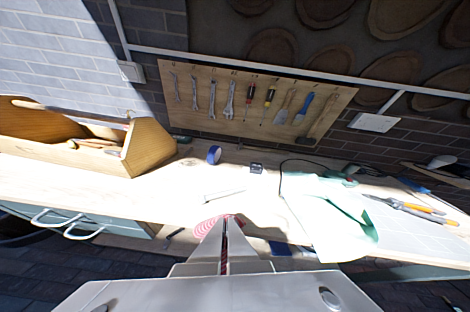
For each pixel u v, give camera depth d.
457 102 0.511
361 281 0.562
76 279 0.588
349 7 0.374
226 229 0.122
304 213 0.303
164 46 0.475
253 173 0.388
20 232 0.593
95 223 0.373
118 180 0.321
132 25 0.445
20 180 0.279
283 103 0.554
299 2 0.375
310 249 0.735
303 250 0.696
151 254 0.718
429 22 0.384
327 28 0.410
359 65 0.466
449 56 0.427
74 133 0.481
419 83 0.483
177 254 0.625
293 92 0.508
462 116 0.543
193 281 0.055
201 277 0.058
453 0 0.354
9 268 0.591
